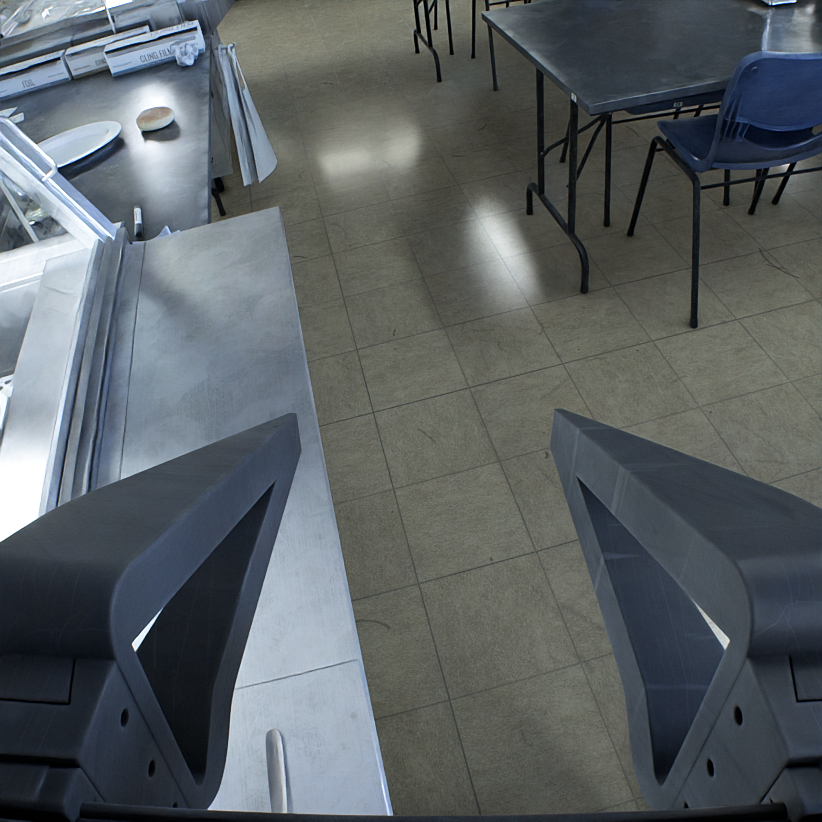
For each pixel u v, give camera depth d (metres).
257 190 3.120
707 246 2.371
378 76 3.883
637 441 0.117
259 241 1.119
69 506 0.091
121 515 0.089
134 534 0.083
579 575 1.600
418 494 1.828
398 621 1.590
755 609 0.069
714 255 2.331
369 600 1.638
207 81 2.142
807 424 1.790
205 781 0.100
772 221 2.423
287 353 0.915
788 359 1.957
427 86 3.676
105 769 0.069
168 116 1.908
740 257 2.305
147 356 0.956
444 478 1.851
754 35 1.821
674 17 1.984
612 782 1.285
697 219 1.945
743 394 1.894
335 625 0.640
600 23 2.015
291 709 0.590
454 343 2.208
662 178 2.713
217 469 0.108
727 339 2.048
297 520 0.728
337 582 0.671
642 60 1.778
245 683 0.612
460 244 2.579
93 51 2.382
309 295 2.498
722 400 1.890
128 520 0.088
